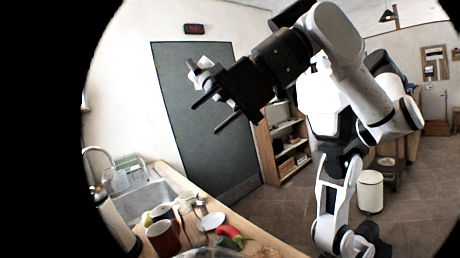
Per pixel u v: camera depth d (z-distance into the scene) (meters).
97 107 1.251
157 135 1.628
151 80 1.578
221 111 2.136
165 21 1.636
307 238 1.509
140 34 1.477
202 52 1.949
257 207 2.103
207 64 0.761
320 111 0.689
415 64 3.162
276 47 0.268
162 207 0.606
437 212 1.378
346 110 0.644
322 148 0.790
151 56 1.566
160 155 1.646
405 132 0.338
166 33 1.653
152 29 1.553
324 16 0.261
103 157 1.287
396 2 2.981
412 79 3.275
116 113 1.370
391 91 0.428
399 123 0.331
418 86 3.129
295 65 0.281
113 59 1.325
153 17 1.547
